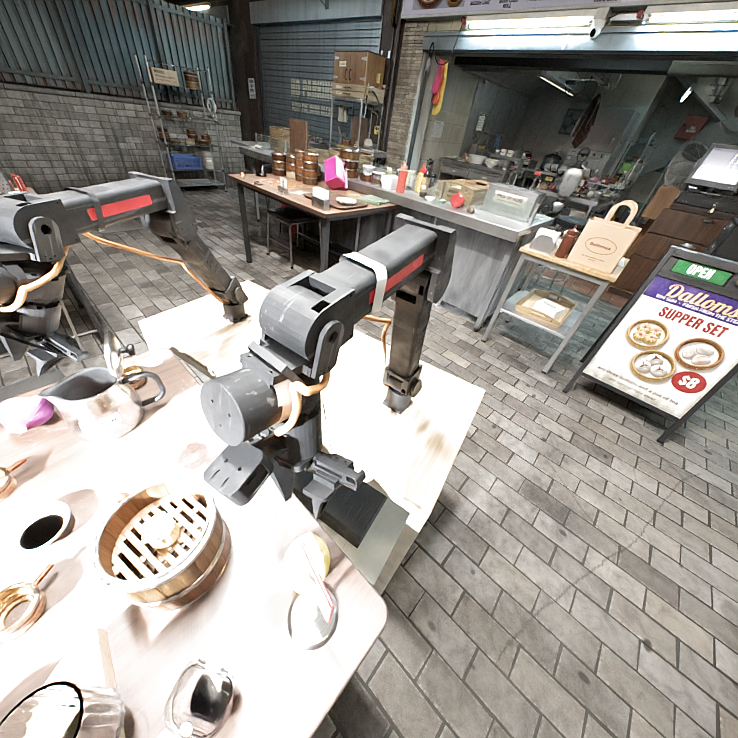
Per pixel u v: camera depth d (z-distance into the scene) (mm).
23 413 547
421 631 985
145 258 2831
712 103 4849
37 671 347
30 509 453
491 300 2314
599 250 1703
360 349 904
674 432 1856
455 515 1296
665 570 1222
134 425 601
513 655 965
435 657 940
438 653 950
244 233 2840
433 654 945
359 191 2584
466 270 2402
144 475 535
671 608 1121
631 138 5606
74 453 550
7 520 458
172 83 4003
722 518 1438
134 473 535
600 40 2630
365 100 3920
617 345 1800
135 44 3901
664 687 949
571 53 2880
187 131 4525
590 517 1361
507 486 1432
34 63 3435
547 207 3709
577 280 3784
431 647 959
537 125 6427
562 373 2198
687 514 1432
